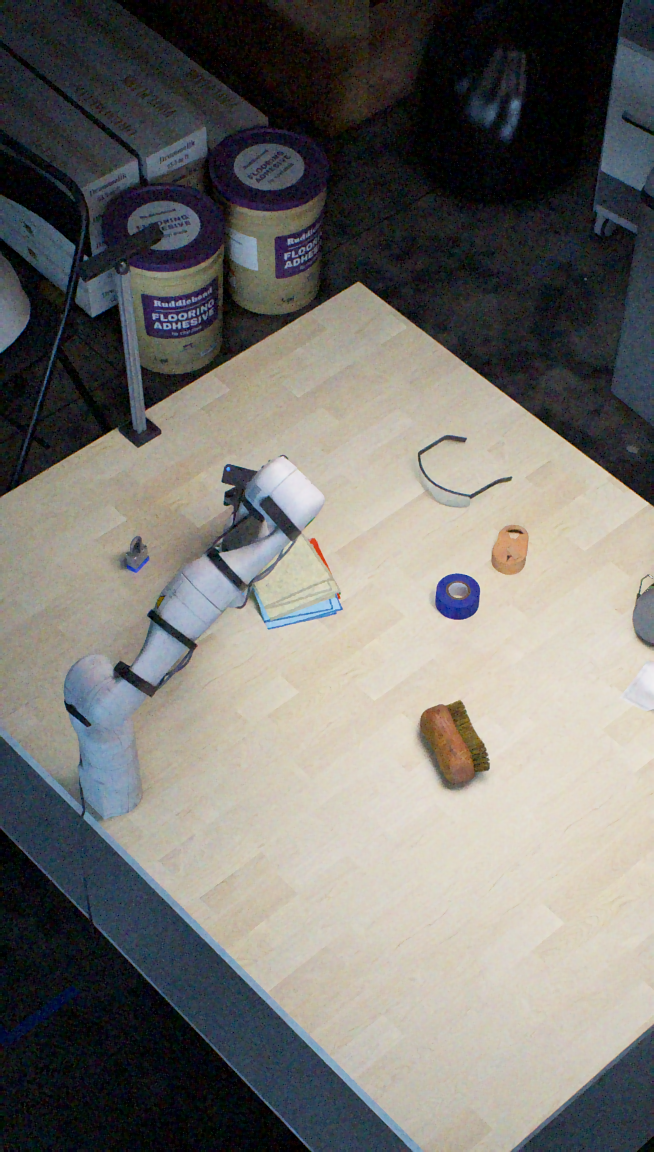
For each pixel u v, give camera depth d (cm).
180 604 303.6
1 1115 386.1
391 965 315.5
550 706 346.8
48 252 510.6
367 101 563.7
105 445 380.2
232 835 329.1
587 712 346.3
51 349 443.3
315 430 384.3
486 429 385.8
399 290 527.3
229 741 340.4
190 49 583.3
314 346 397.8
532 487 377.2
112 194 489.5
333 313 403.6
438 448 382.5
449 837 330.1
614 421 501.4
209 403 387.7
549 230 542.8
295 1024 310.3
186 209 487.9
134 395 372.7
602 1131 362.4
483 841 329.8
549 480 378.4
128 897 388.4
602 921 321.5
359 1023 309.3
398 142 562.4
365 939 318.2
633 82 498.0
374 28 547.0
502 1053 307.0
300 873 325.1
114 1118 386.3
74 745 338.9
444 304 524.7
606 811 334.1
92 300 508.0
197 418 385.2
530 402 504.5
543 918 321.5
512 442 384.0
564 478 378.8
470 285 529.3
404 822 331.6
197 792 334.0
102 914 386.0
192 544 366.3
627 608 360.4
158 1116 386.8
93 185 483.2
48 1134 384.0
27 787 403.0
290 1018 310.6
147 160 489.0
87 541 365.9
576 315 523.6
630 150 512.3
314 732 342.0
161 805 332.2
